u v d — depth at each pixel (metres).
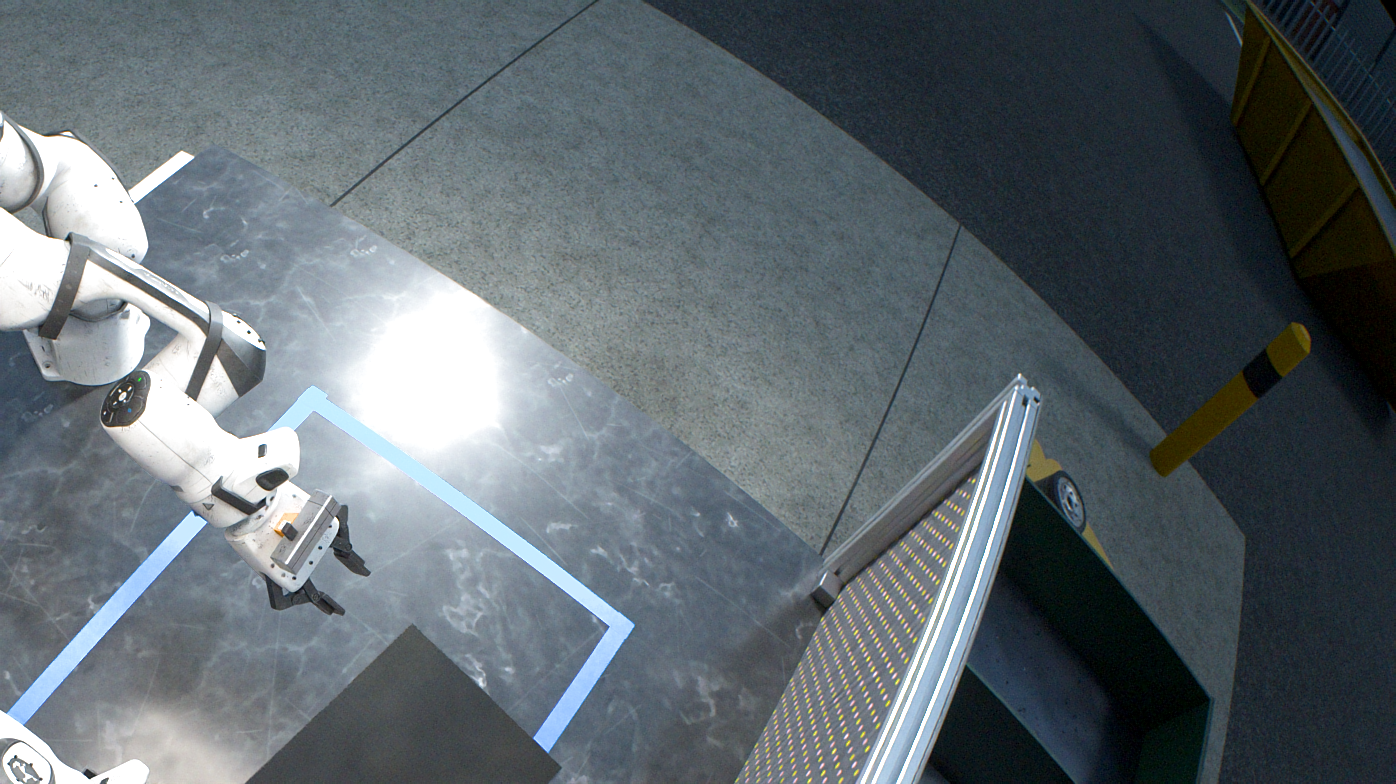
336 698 1.470
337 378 1.617
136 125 2.674
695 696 1.492
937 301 2.672
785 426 2.472
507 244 2.590
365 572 1.274
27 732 1.031
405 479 1.571
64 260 1.026
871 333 2.598
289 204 1.722
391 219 2.595
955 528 1.114
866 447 2.474
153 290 1.068
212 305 1.122
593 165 2.708
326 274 1.678
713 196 2.710
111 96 2.711
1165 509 2.530
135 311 1.549
